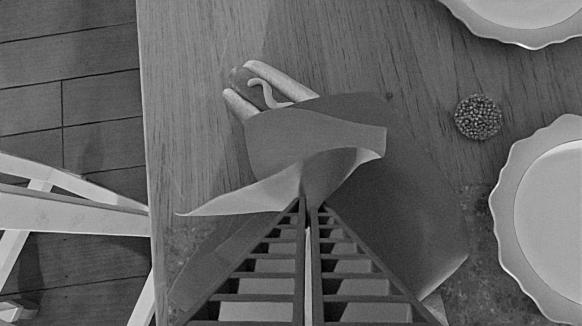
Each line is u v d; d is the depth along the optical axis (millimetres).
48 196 471
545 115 340
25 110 1236
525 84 346
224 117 355
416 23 362
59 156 1202
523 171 318
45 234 1159
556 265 310
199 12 376
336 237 143
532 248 313
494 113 335
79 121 1219
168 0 380
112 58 1254
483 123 337
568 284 307
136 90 1229
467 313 313
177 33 373
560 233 315
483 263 319
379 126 304
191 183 345
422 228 286
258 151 279
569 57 349
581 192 320
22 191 433
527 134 338
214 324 93
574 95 342
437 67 353
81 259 1140
